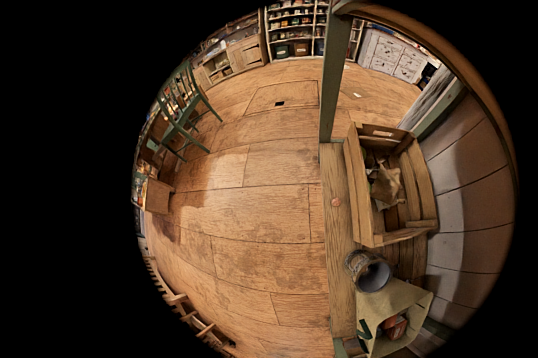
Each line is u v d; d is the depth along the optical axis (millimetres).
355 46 972
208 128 756
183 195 572
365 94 959
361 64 1227
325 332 431
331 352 334
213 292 411
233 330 292
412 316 187
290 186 671
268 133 754
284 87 925
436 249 374
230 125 766
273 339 353
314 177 694
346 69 1153
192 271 414
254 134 747
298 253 585
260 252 565
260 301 472
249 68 1095
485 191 140
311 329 436
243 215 607
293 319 455
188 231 510
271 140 740
